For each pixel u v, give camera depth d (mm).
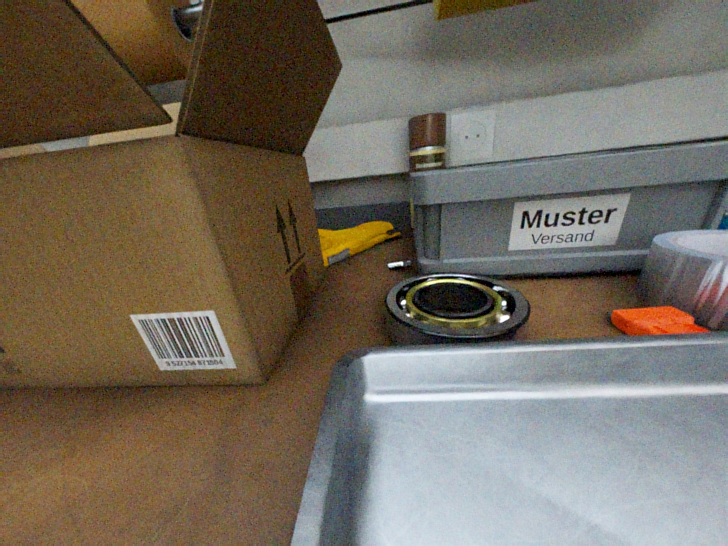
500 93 493
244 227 158
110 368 177
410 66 492
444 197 247
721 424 116
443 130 420
